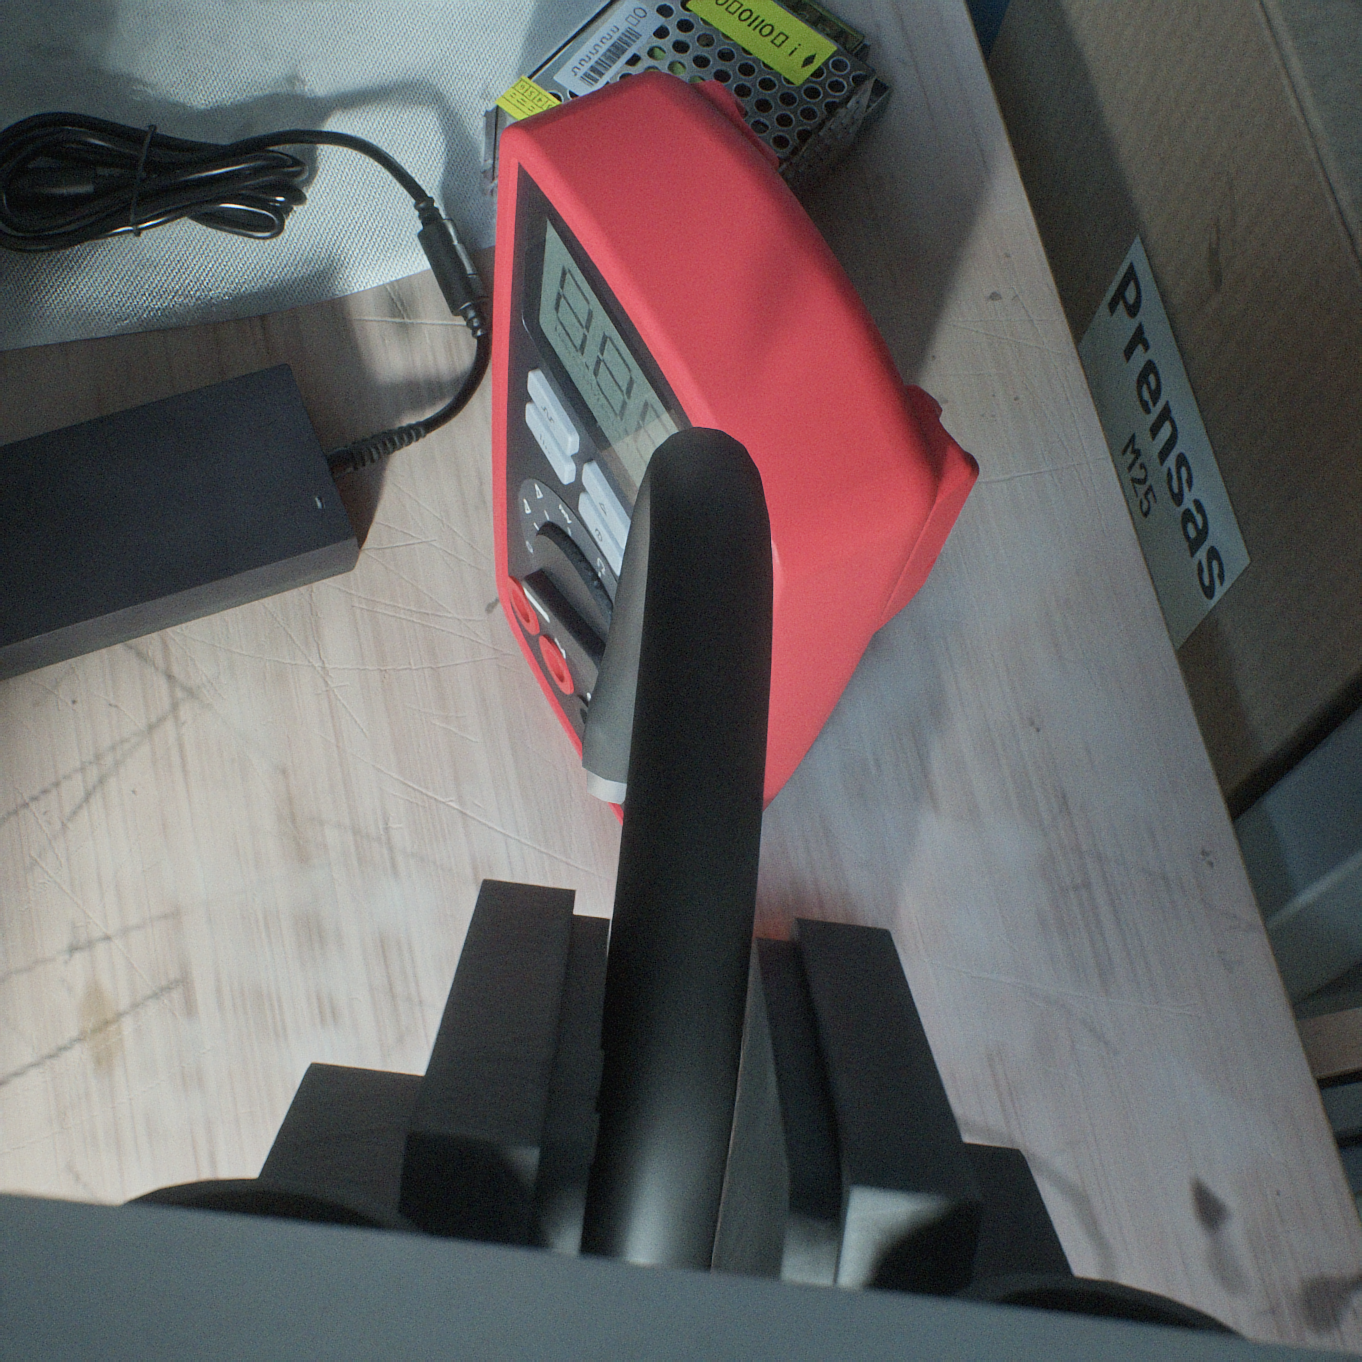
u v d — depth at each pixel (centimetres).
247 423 48.4
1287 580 53.6
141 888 46.4
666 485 14.1
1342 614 51.2
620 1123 11.5
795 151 52.8
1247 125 51.5
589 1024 10.3
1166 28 54.7
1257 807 55.2
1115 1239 45.6
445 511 50.0
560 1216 8.7
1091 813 48.9
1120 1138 46.4
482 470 50.5
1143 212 58.0
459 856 47.3
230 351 51.0
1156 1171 46.2
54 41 53.5
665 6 52.3
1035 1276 8.5
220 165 51.2
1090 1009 47.3
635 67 50.8
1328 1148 46.7
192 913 46.3
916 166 54.4
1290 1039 47.4
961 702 49.5
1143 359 59.6
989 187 54.4
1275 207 50.8
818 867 47.9
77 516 47.3
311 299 51.6
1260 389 53.2
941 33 55.8
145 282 51.4
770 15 51.7
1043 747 49.3
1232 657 57.5
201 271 51.6
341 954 46.3
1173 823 48.9
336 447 49.2
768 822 48.1
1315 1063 118.0
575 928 11.8
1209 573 57.9
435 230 50.9
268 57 53.8
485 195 52.8
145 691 47.9
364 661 48.6
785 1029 10.6
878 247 53.5
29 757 47.2
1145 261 58.3
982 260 53.6
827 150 52.7
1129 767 49.3
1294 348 51.1
